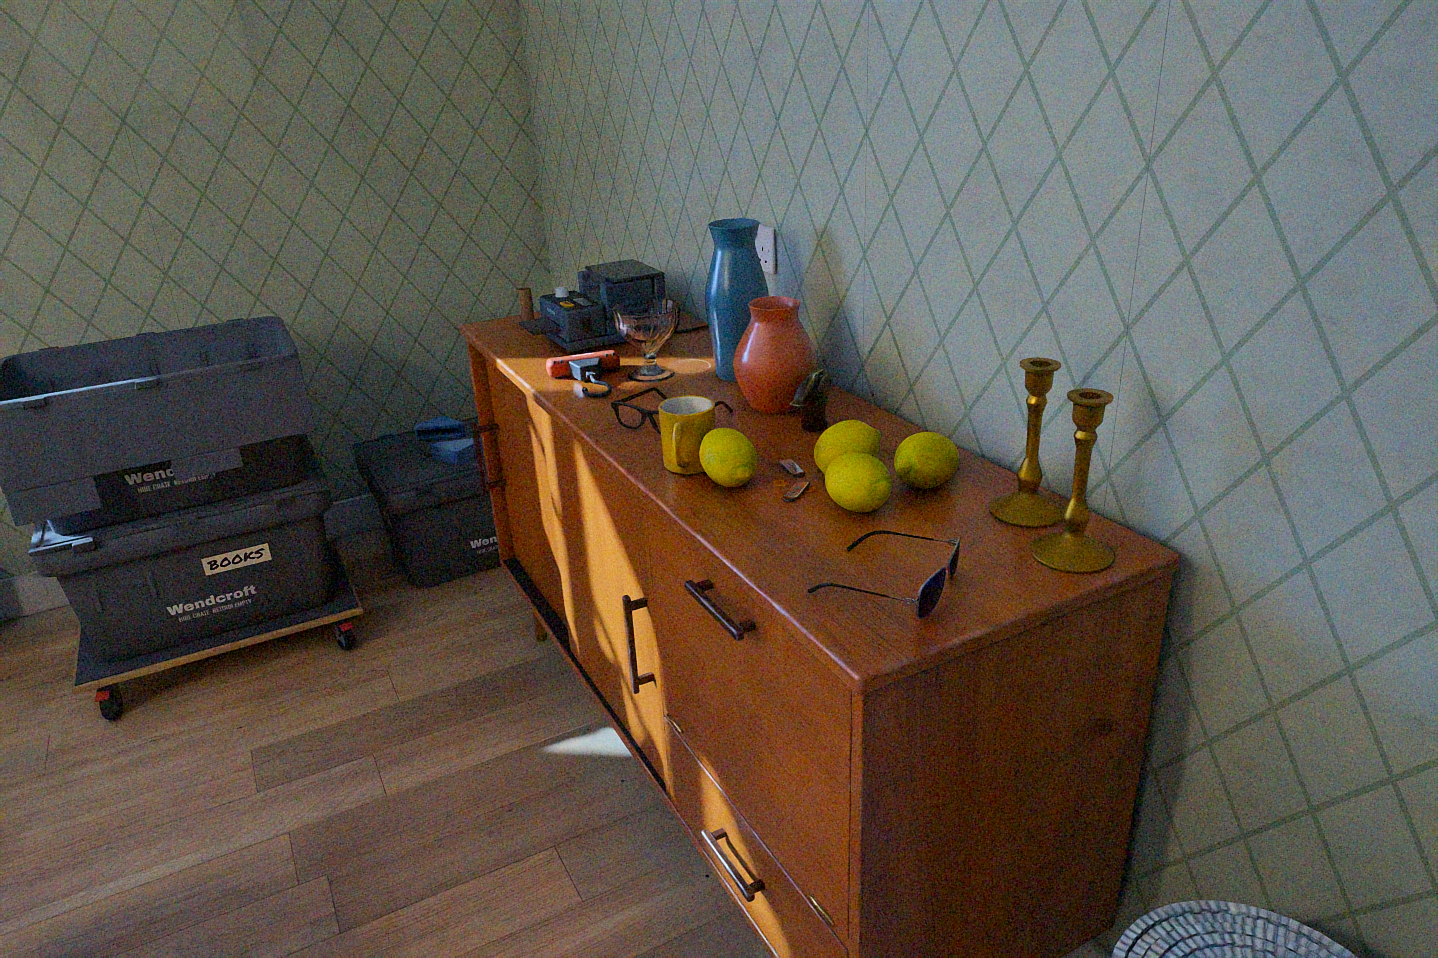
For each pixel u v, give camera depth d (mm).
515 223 2969
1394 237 890
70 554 2090
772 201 1816
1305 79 927
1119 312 1180
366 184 2735
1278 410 1028
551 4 2547
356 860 1845
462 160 2834
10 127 2323
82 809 1998
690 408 1439
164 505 2185
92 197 2446
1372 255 911
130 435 2051
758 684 1205
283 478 2288
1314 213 949
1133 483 1221
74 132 2384
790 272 1818
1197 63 1019
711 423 1391
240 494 2256
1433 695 955
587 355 1825
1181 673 1224
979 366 1421
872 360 1652
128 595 2203
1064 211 1218
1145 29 1062
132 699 2329
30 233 2412
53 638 2584
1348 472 978
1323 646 1046
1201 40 1009
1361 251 918
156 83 2428
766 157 1799
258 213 2633
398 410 2996
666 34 2030
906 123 1439
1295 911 1156
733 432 1346
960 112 1336
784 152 1742
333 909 1744
